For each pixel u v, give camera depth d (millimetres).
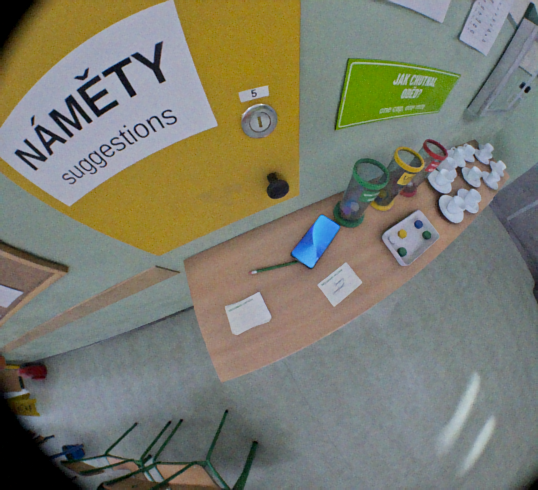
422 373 868
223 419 636
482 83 335
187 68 60
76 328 381
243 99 91
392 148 467
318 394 827
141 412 580
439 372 858
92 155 59
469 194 526
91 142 54
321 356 946
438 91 305
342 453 607
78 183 62
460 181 628
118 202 95
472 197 513
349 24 140
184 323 972
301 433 688
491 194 614
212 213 171
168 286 532
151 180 101
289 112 116
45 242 119
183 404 698
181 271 486
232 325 361
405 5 121
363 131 342
